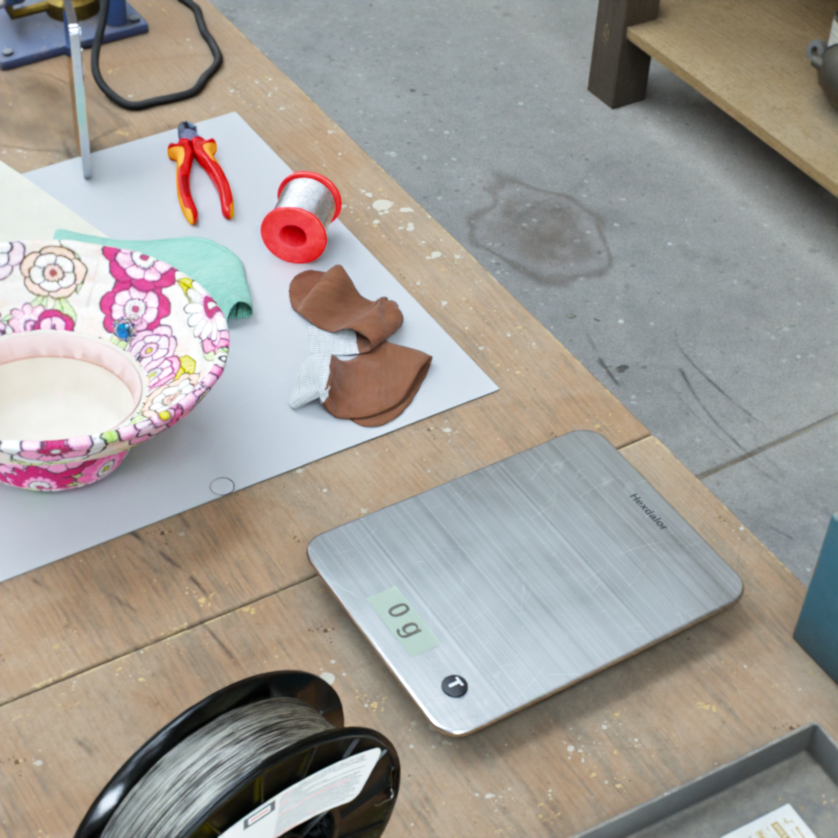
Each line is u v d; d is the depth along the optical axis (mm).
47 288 1276
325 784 863
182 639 1120
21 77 1651
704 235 3029
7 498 1208
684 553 1159
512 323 1389
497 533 1166
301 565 1175
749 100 3026
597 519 1181
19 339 1257
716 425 2642
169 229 1463
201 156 1523
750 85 3068
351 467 1252
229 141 1573
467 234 2995
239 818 823
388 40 3509
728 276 2939
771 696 1104
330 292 1377
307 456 1256
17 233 1449
